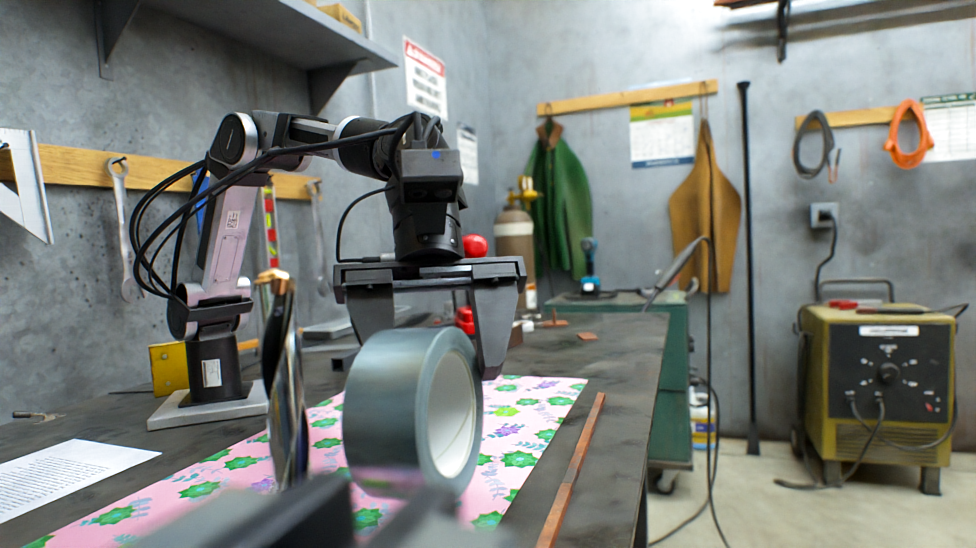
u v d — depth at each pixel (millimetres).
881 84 2202
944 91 2123
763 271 2445
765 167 2397
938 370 1843
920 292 2228
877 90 2209
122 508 451
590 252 2179
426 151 351
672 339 1948
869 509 1850
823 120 2236
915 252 2220
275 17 1092
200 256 683
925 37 2127
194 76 1100
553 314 1261
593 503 424
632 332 1123
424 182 350
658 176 2570
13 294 784
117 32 901
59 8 849
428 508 117
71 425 694
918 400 1875
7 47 778
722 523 1837
